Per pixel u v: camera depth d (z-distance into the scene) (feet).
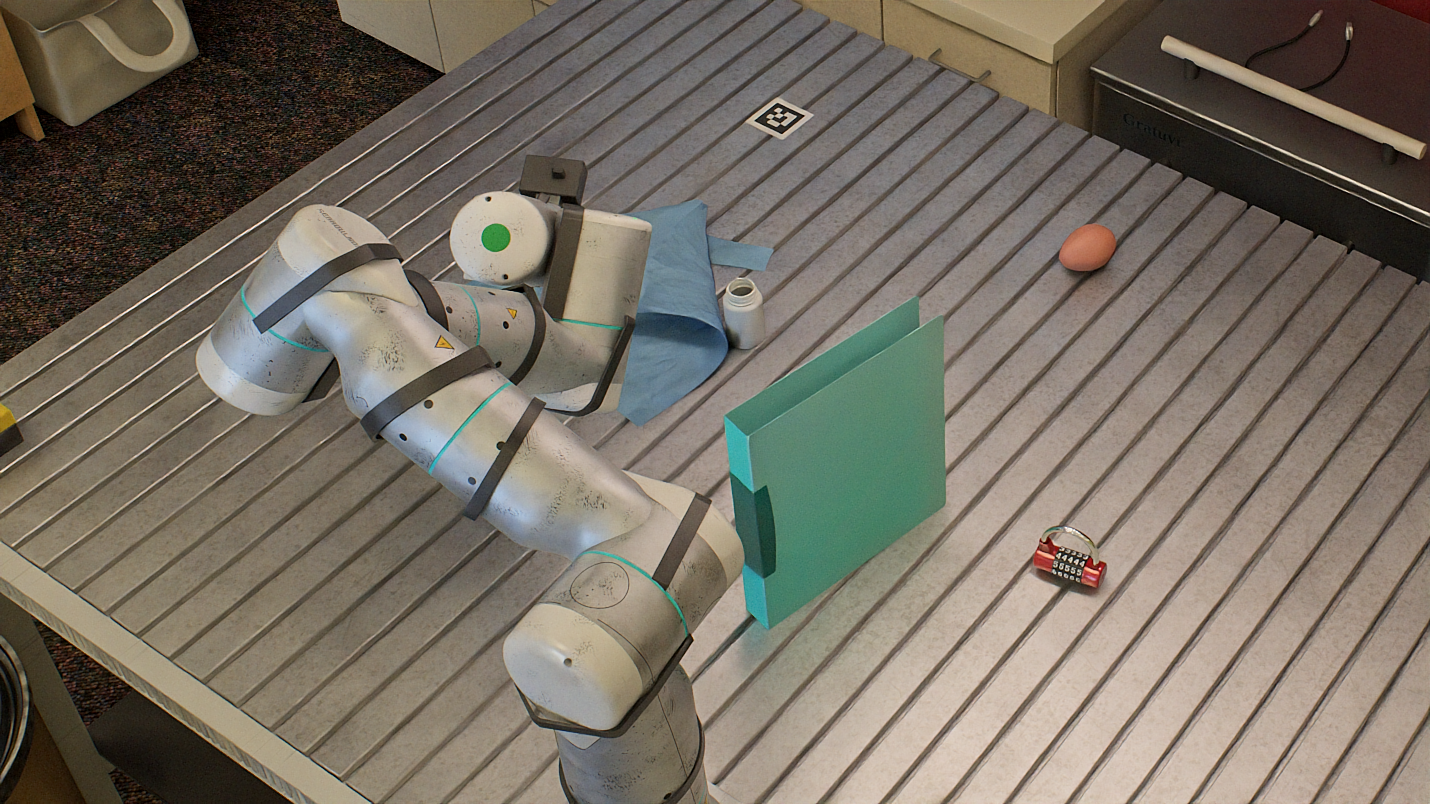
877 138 9.356
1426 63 10.367
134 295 8.347
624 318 7.007
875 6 10.709
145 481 7.612
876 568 7.479
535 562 7.420
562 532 5.750
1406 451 8.053
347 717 6.908
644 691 5.657
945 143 9.392
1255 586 7.505
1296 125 9.928
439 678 7.021
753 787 6.761
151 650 7.059
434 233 8.721
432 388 5.699
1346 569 7.587
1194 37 10.434
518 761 6.790
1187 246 8.904
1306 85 10.176
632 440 7.889
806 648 7.194
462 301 6.440
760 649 7.181
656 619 5.634
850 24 10.905
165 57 13.260
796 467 6.864
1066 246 8.653
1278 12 10.640
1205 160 10.104
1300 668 7.237
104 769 9.159
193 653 7.047
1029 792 6.800
